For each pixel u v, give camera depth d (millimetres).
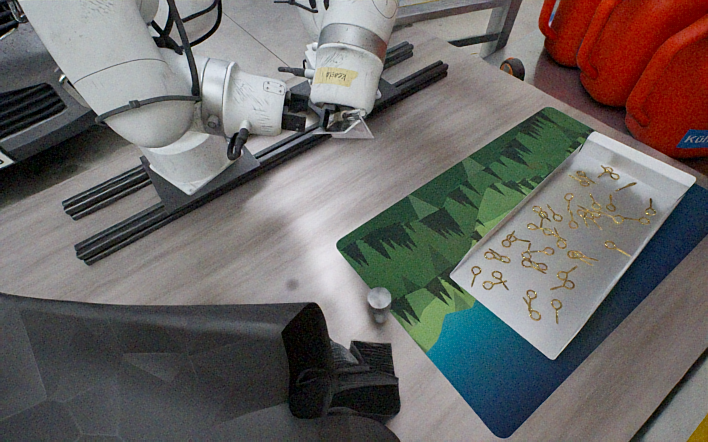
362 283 551
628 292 510
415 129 750
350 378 438
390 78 864
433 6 1030
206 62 354
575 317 493
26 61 1358
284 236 613
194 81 334
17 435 309
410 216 616
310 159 720
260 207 655
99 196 664
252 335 291
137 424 318
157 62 297
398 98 798
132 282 581
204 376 317
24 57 1350
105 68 282
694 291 506
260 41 2791
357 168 695
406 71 877
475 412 436
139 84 293
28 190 1992
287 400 313
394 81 856
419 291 534
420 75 819
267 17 3024
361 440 337
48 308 331
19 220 679
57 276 598
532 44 1071
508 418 430
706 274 519
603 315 493
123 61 282
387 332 503
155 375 326
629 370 453
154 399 324
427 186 653
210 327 297
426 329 500
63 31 266
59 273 602
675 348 464
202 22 509
